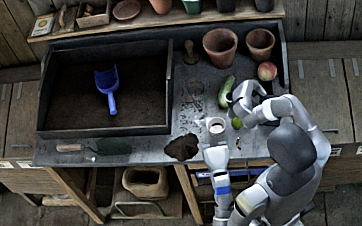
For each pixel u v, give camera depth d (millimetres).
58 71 1899
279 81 1710
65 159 1666
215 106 1693
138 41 1784
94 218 2305
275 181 1172
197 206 2055
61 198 2434
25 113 1912
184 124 1669
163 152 1612
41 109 1723
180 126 1666
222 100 1651
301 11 1712
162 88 1737
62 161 1662
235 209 1207
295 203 1216
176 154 1589
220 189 1280
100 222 2360
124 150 1643
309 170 1171
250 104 1388
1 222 2488
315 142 1214
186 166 1725
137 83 1776
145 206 2307
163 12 1587
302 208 1357
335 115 1656
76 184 2167
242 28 1776
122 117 1684
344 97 1675
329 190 2257
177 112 1707
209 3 1595
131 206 2320
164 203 2300
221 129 1594
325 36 1828
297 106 1264
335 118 1651
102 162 1630
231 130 1617
